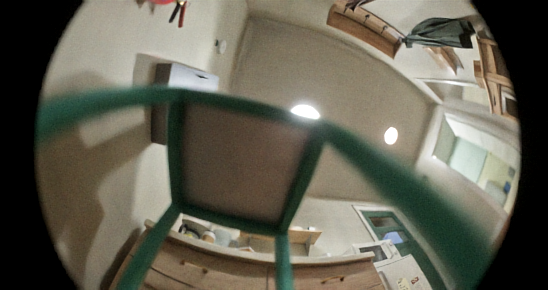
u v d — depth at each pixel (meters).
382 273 0.491
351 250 0.824
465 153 1.636
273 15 1.248
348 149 0.176
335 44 1.536
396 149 2.075
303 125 0.312
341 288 0.412
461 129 1.239
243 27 1.292
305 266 0.527
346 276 0.473
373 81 1.708
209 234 0.597
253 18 1.363
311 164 0.343
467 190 0.816
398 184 0.089
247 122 0.341
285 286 0.249
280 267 0.300
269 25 1.447
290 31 1.485
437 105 1.593
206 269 0.406
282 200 0.418
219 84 1.265
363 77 1.694
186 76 0.567
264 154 0.368
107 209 0.264
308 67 1.662
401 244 1.285
